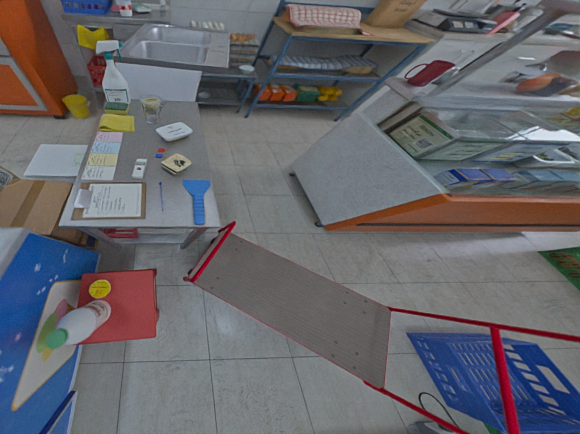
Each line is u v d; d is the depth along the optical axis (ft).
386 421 2.623
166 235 3.293
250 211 4.542
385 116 3.063
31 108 5.680
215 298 3.410
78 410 2.540
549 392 2.716
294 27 4.596
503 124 2.496
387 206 2.912
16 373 1.482
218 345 3.019
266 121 6.850
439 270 3.923
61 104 6.004
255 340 3.081
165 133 2.348
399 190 2.770
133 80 3.475
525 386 2.893
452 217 2.975
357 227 3.625
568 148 2.956
